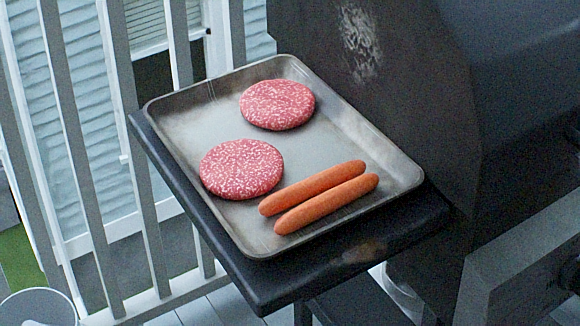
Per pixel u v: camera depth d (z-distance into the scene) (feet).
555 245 2.903
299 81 3.392
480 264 2.802
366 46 2.875
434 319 3.180
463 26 2.412
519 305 2.918
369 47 2.857
